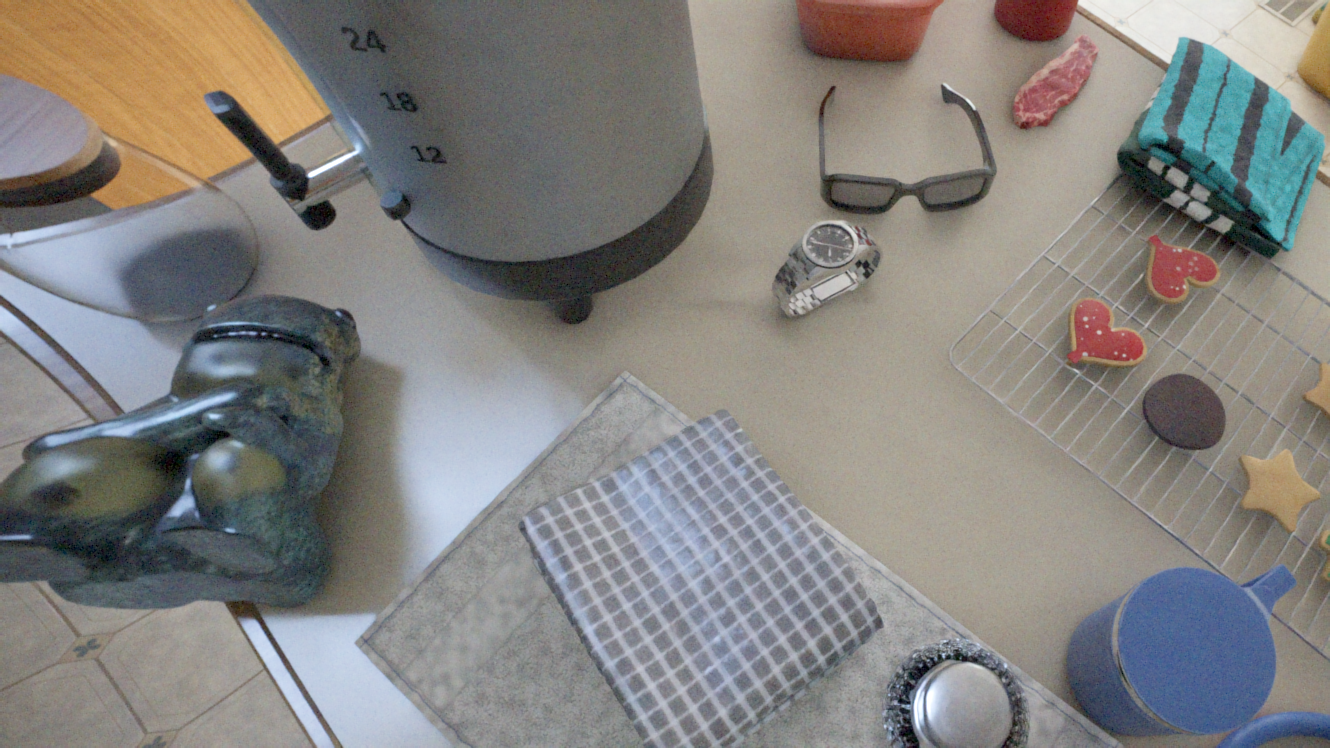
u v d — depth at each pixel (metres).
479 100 0.357
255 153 0.393
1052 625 0.491
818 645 0.411
